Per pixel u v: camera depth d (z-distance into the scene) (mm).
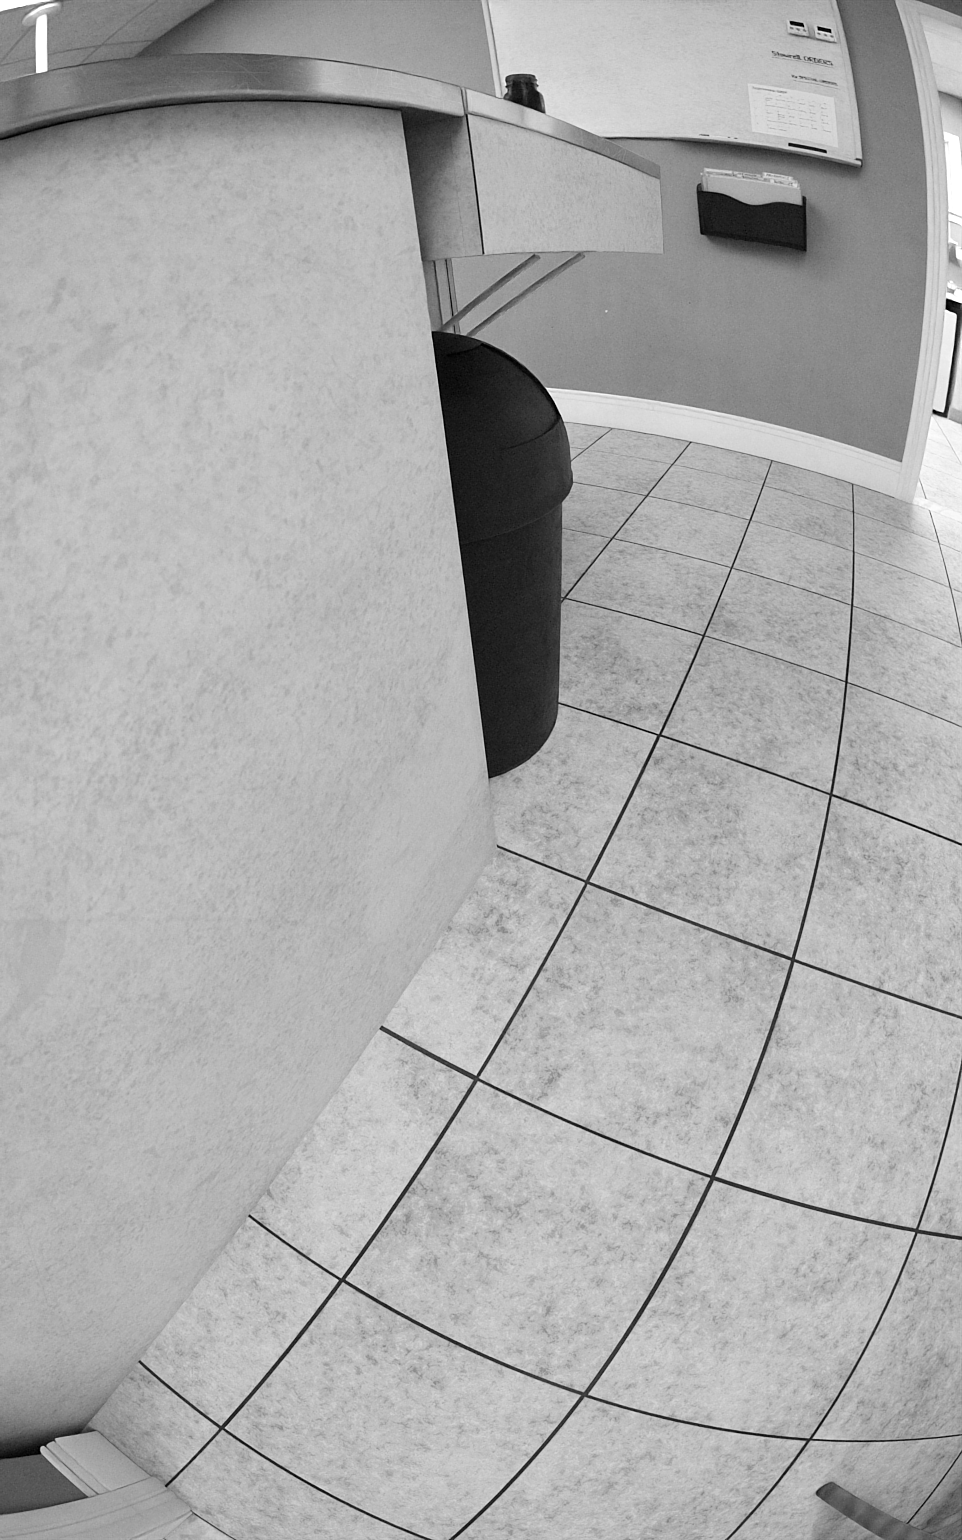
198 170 170
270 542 345
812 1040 645
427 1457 335
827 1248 459
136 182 150
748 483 1691
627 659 1147
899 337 1240
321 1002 580
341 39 978
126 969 338
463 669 624
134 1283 385
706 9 530
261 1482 283
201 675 334
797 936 746
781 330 1469
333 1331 461
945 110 963
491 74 1055
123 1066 349
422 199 350
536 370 2049
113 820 305
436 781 652
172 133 142
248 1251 530
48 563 222
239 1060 478
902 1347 324
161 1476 254
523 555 713
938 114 471
